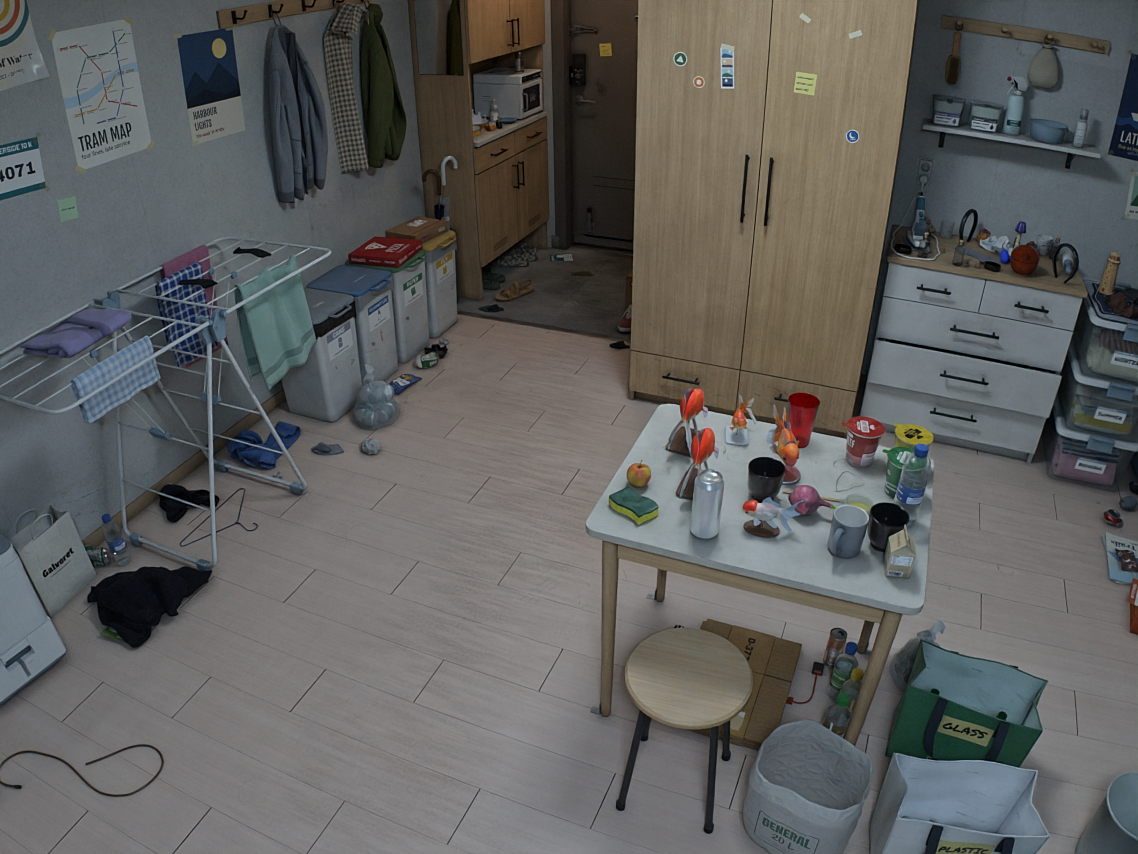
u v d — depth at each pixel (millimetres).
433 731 2267
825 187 2949
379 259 3858
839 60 2695
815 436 2213
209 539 2984
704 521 1823
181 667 2451
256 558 2895
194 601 2703
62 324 2508
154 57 2708
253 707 2327
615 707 2335
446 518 3087
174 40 2769
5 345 2429
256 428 3643
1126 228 3049
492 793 2096
